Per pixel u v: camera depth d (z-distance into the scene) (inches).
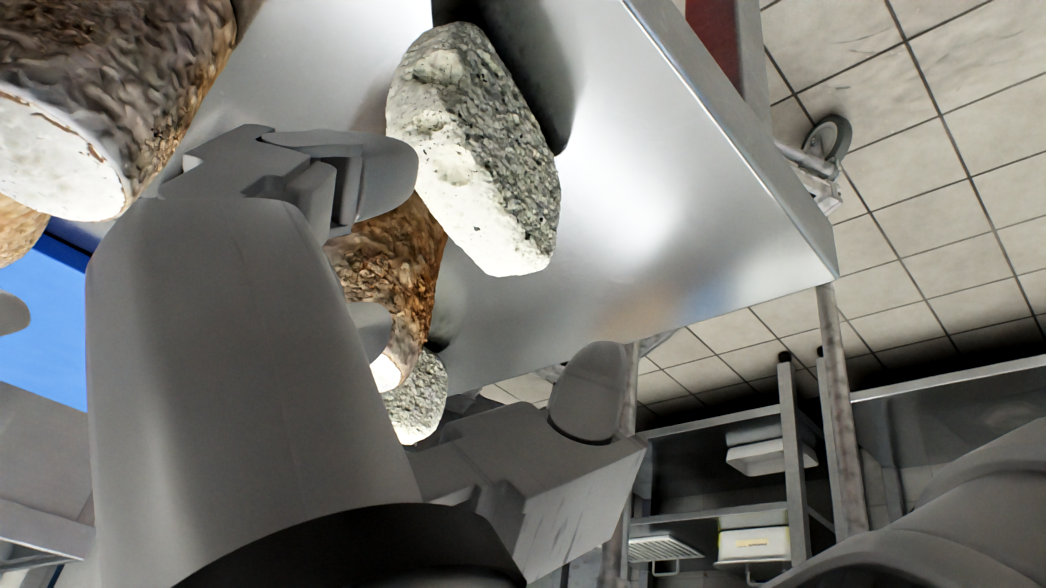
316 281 4.20
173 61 9.07
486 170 9.16
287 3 10.19
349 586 2.77
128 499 3.18
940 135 52.14
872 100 50.46
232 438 3.26
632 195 12.56
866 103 50.75
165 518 3.05
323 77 11.28
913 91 49.33
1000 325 70.51
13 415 58.29
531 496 4.51
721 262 13.78
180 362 3.38
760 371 85.07
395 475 3.61
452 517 3.32
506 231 9.79
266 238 4.36
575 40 10.03
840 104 51.16
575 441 5.25
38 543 56.35
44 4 8.04
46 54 7.81
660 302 15.24
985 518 3.92
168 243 4.01
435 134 8.57
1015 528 3.77
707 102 10.69
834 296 45.22
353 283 11.45
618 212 12.99
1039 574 3.44
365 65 10.95
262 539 2.88
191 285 3.75
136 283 3.72
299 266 4.24
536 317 16.49
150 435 3.20
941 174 55.26
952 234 60.68
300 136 6.73
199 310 3.63
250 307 3.77
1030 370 62.90
